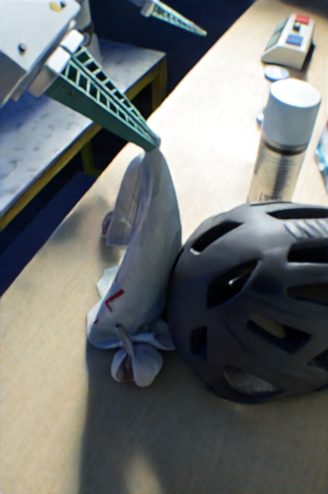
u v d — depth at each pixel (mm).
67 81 280
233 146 716
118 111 316
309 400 455
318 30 1014
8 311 529
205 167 684
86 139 1026
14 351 496
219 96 809
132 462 420
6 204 848
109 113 306
